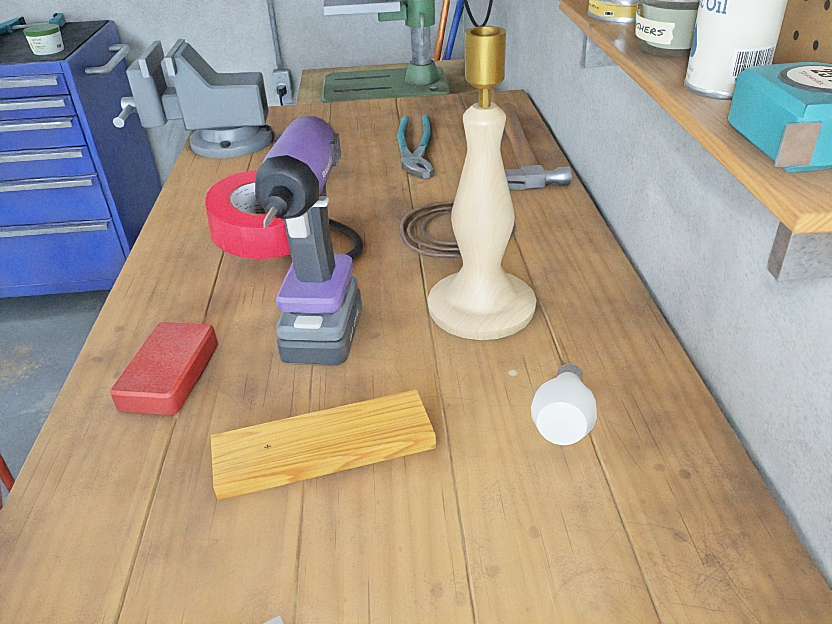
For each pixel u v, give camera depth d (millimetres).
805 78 394
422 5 1605
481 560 550
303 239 704
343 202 1063
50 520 600
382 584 537
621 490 600
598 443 645
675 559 544
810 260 402
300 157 634
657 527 568
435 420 678
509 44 1617
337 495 609
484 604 520
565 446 644
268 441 638
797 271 405
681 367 725
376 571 546
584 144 1089
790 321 563
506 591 528
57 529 592
